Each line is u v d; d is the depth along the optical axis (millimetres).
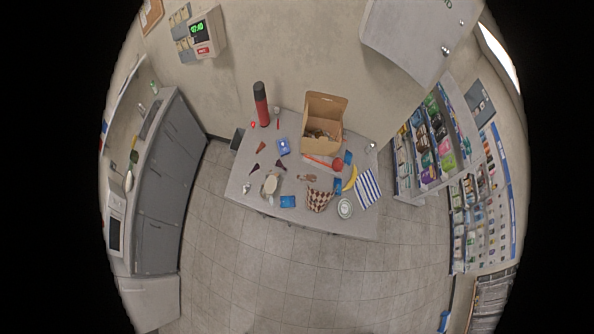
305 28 471
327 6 375
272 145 798
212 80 730
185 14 240
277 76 713
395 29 281
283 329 997
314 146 755
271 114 868
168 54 402
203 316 782
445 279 1429
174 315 502
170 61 465
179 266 876
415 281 1372
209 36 367
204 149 1396
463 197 1703
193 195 1204
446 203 1992
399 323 1139
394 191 1728
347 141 913
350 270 1327
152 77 438
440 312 1181
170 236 762
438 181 1147
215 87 789
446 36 183
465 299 836
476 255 956
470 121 651
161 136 590
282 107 920
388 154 1944
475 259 952
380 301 1241
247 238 1237
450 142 983
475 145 599
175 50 413
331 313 1139
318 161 822
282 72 688
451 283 1409
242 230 1250
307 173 786
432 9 150
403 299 1268
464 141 680
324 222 717
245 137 781
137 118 364
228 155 1460
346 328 1092
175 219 867
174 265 762
